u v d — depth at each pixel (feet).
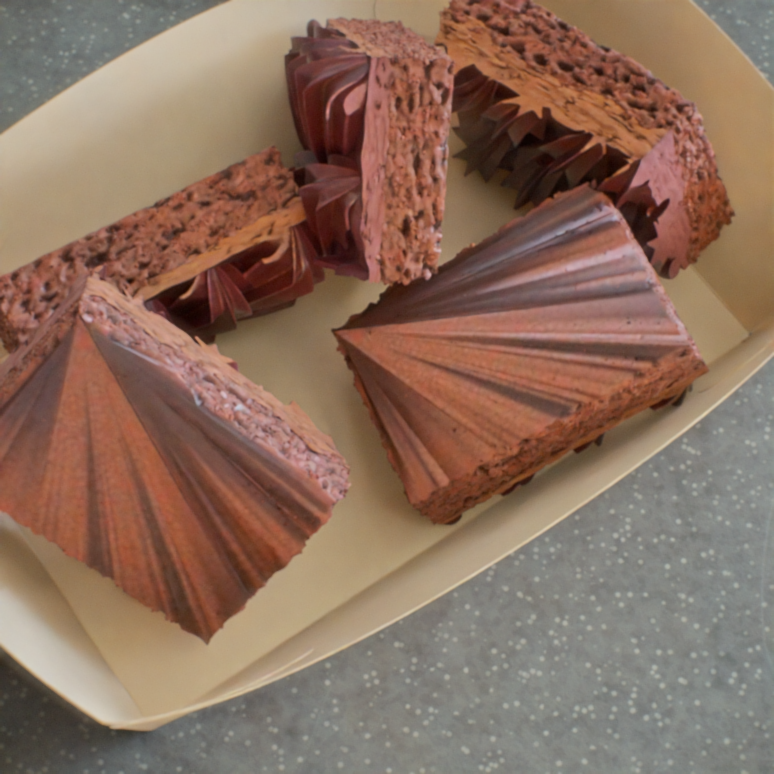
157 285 1.491
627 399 1.491
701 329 1.698
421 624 1.563
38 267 1.476
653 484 1.628
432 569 1.489
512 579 1.584
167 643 1.548
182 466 1.417
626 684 1.545
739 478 1.633
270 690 1.534
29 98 1.794
